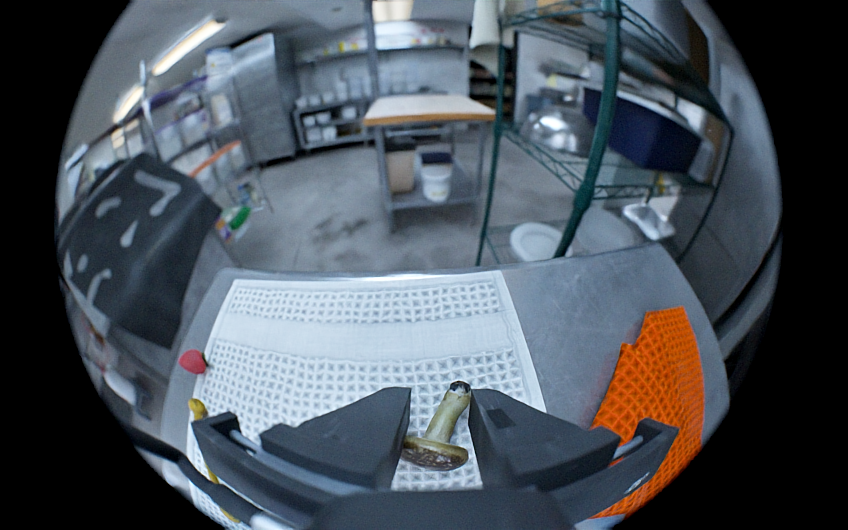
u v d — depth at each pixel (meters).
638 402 0.060
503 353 0.133
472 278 0.189
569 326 0.142
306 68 2.773
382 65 2.932
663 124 0.285
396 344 0.144
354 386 0.118
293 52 2.491
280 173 2.741
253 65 1.974
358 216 1.824
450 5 1.792
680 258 0.660
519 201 1.907
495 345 0.138
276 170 2.857
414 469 0.073
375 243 1.558
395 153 1.392
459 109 1.158
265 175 2.759
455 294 0.177
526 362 0.124
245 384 0.105
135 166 0.415
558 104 3.411
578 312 0.150
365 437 0.052
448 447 0.067
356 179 2.373
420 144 3.195
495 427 0.058
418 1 1.661
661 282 0.149
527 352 0.130
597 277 0.175
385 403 0.082
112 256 0.212
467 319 0.158
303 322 0.156
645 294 0.145
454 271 0.201
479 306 0.166
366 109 3.339
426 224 1.703
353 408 0.073
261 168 3.029
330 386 0.117
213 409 0.077
